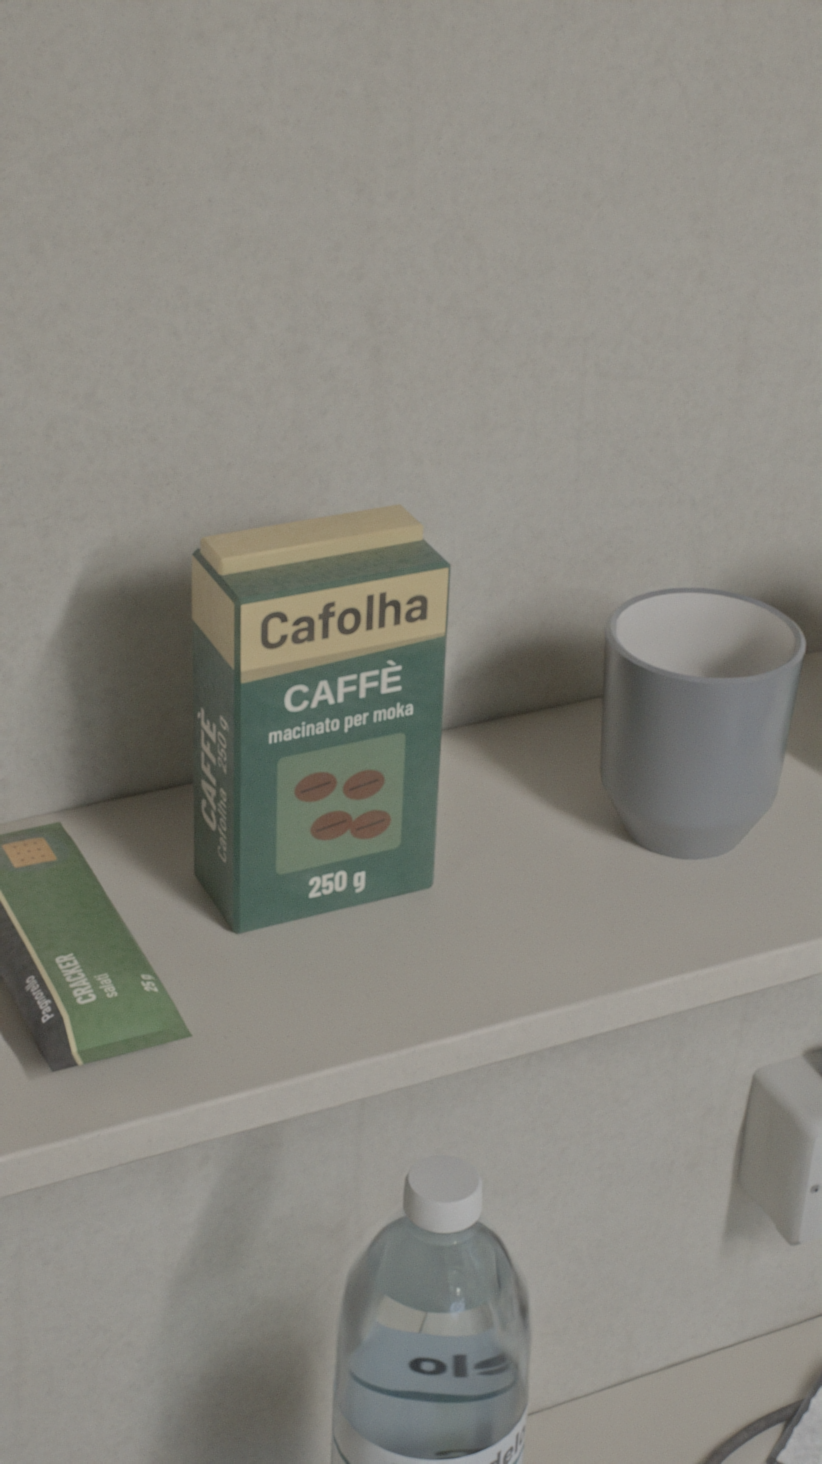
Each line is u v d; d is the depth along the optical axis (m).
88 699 0.961
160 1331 1.150
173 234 0.881
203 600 0.865
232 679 0.852
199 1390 1.181
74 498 0.915
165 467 0.926
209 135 0.868
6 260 0.857
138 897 0.926
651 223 0.970
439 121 0.906
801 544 1.089
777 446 1.055
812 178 0.995
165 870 0.943
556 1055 1.179
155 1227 1.116
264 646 0.847
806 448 1.063
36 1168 0.800
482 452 0.988
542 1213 1.231
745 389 1.032
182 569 0.951
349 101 0.886
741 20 0.943
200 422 0.923
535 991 0.883
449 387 0.965
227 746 0.871
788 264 1.010
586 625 1.056
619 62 0.928
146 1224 1.112
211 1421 1.196
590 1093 1.203
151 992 0.843
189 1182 1.112
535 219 0.945
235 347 0.914
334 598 0.850
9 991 0.856
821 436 1.064
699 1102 1.243
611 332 0.987
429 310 0.944
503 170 0.929
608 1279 1.279
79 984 0.841
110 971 0.848
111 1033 0.832
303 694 0.865
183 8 0.841
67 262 0.868
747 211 0.988
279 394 0.932
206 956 0.894
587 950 0.907
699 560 1.067
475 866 0.954
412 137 0.905
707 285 0.997
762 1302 1.349
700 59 0.944
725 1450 1.275
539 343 0.974
